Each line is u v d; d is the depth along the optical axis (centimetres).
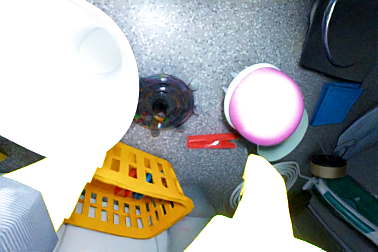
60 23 7.2
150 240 25.0
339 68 16.0
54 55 9.7
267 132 13.5
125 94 8.2
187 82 18.6
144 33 14.8
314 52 14.0
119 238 22.1
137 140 21.3
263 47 18.0
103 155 7.1
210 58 17.7
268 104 12.6
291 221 55.6
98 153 6.7
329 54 14.3
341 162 28.1
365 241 56.3
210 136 22.8
